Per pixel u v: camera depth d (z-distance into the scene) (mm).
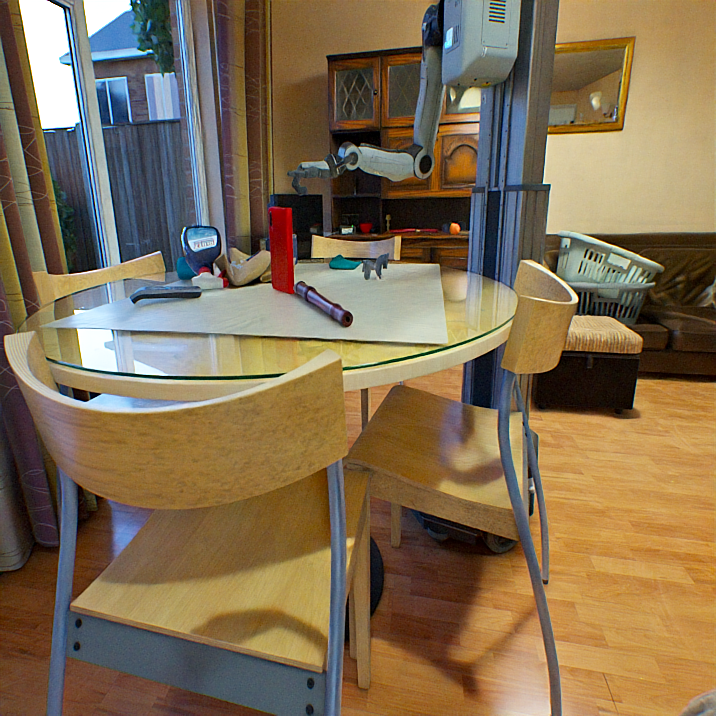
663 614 1179
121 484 475
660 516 1536
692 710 308
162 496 471
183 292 988
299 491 853
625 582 1279
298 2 3394
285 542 749
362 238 3233
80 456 481
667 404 2348
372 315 821
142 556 735
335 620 543
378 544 1444
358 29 3350
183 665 600
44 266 1387
